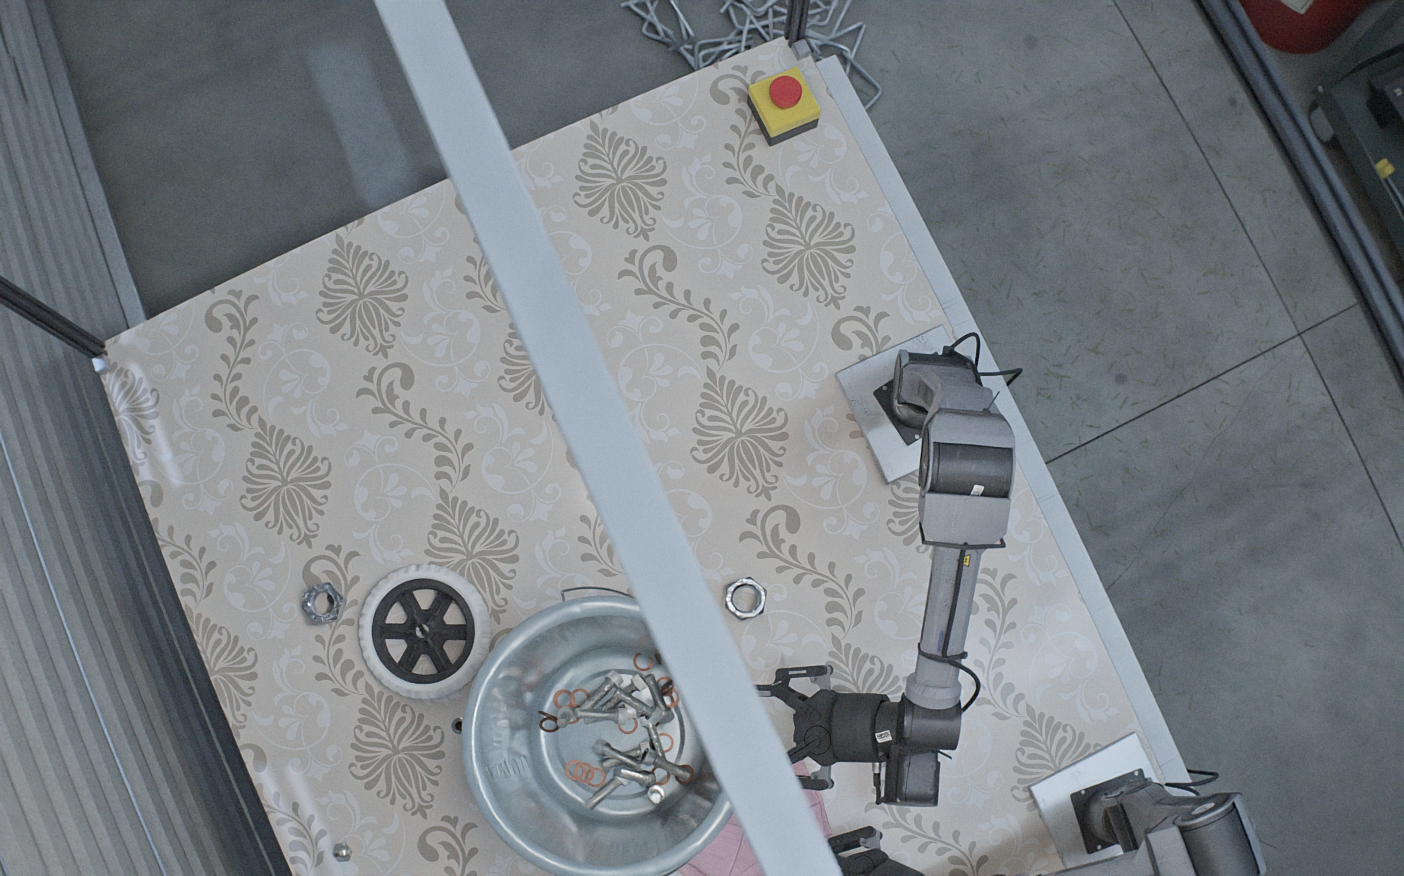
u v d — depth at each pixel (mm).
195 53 2796
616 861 1411
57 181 2526
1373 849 2498
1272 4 2666
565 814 1596
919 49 2790
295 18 2808
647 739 1667
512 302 765
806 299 1768
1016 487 1725
